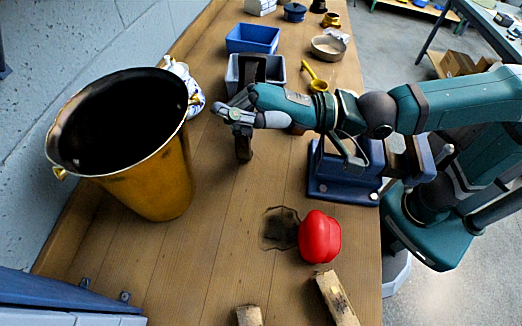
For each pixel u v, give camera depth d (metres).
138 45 0.535
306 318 0.371
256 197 0.496
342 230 0.461
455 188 0.529
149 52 0.590
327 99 0.327
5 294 0.137
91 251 0.412
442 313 1.110
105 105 0.367
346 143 0.455
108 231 0.437
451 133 0.587
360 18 3.083
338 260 0.428
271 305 0.382
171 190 0.368
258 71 0.509
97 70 0.423
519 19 1.481
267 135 0.586
